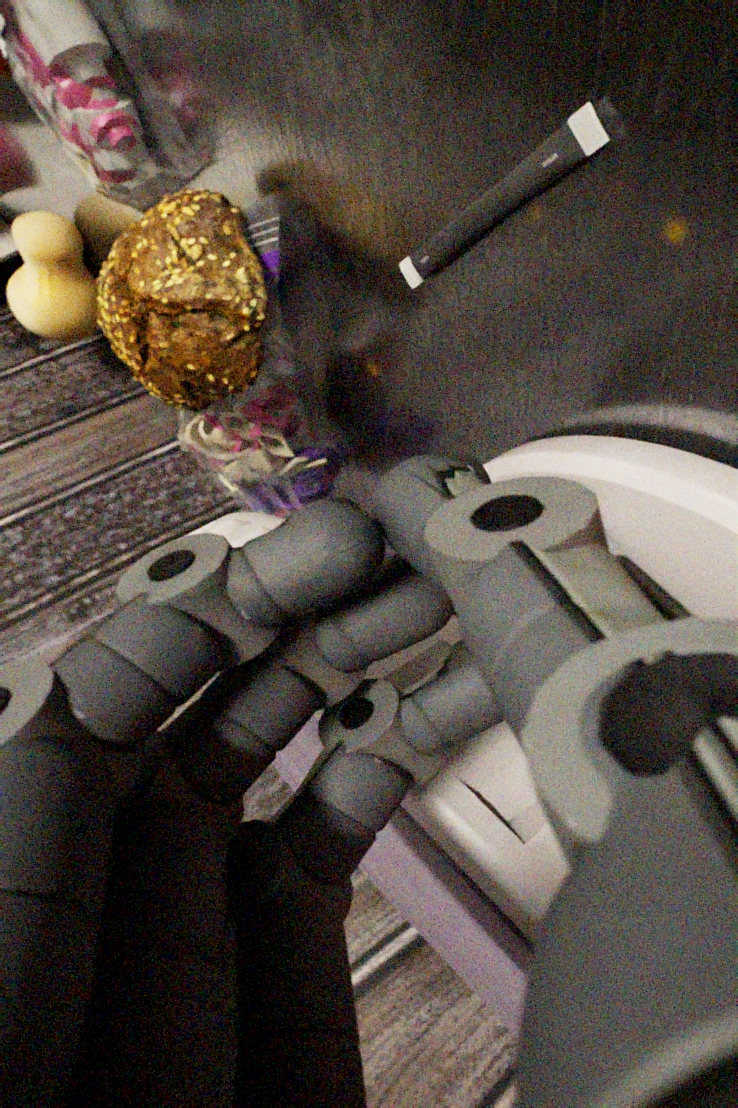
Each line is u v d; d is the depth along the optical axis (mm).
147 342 346
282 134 296
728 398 215
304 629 102
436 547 74
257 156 319
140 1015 66
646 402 241
